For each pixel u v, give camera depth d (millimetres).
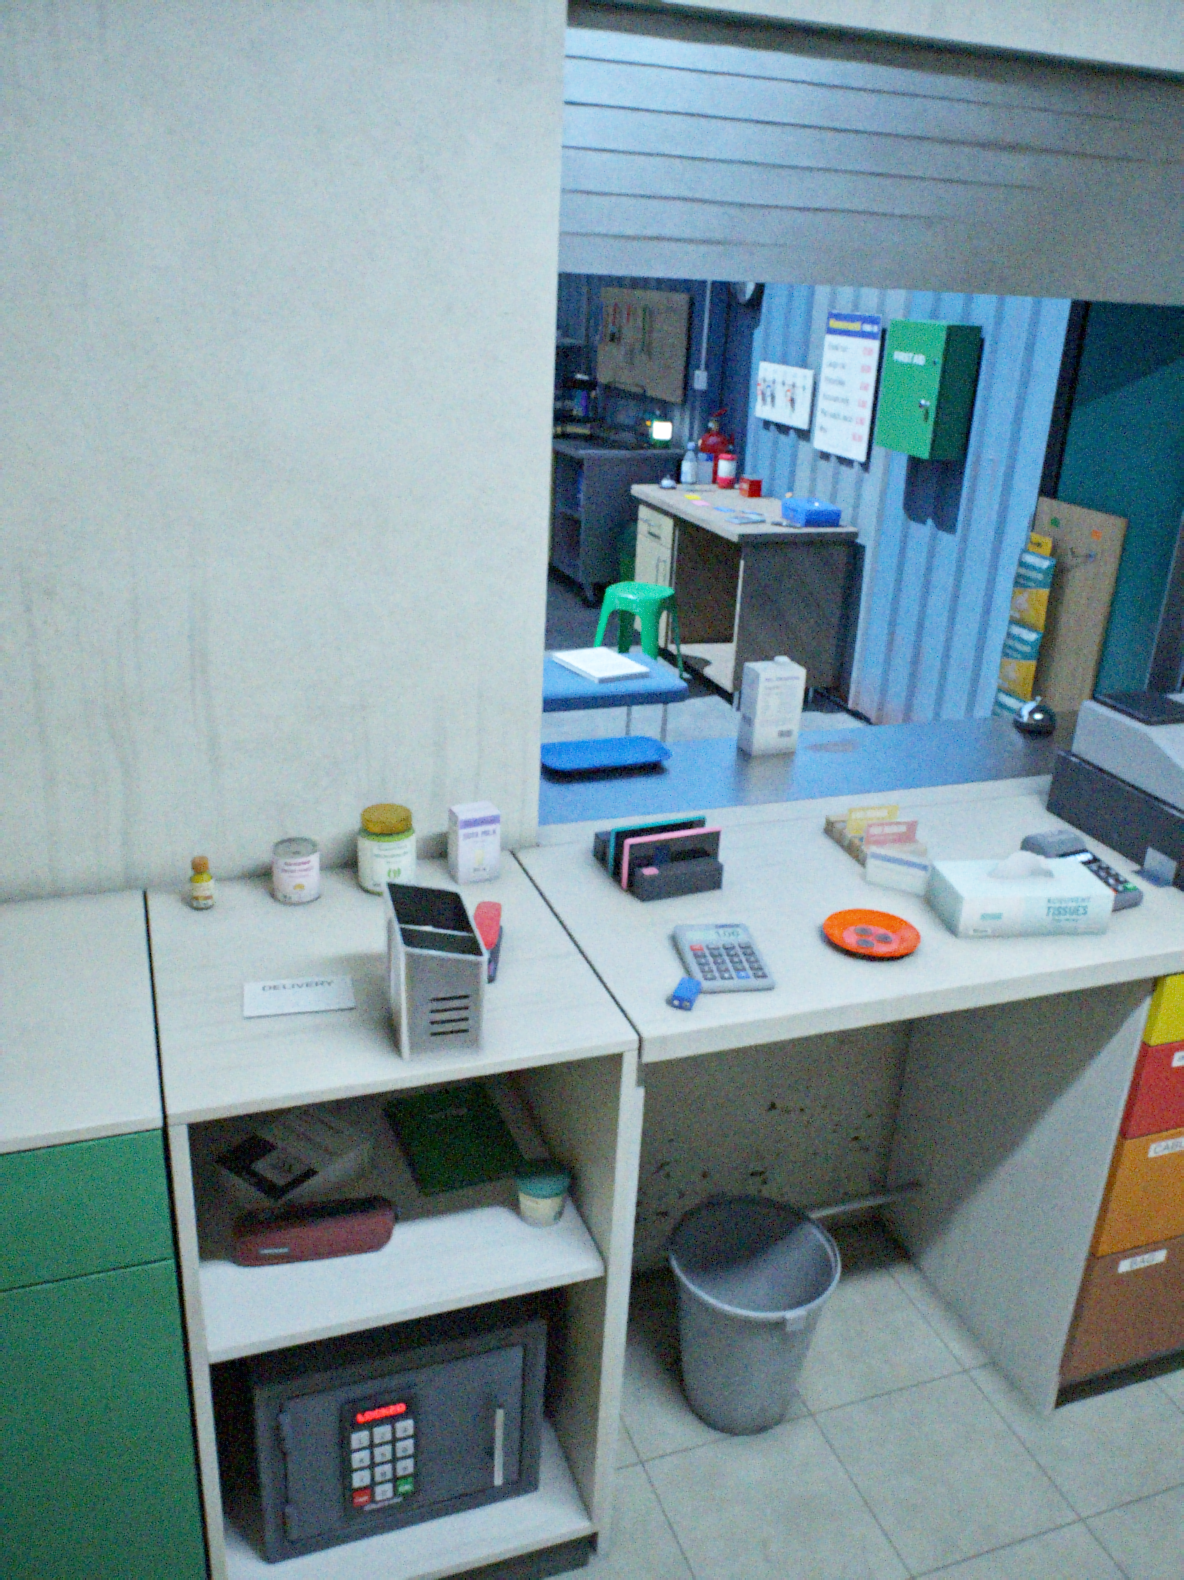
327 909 1729
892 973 1643
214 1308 1510
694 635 5983
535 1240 1644
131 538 1590
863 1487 1965
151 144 1441
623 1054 1481
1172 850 1921
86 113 1409
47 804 1676
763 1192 2399
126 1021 1455
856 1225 2516
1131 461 2594
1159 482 2529
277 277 1537
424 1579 1696
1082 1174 1957
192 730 1706
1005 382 4396
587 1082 1616
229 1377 1972
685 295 6625
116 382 1520
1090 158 1971
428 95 1520
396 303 1594
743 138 1779
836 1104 2379
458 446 1687
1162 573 2543
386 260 1572
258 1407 1581
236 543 1636
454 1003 1395
